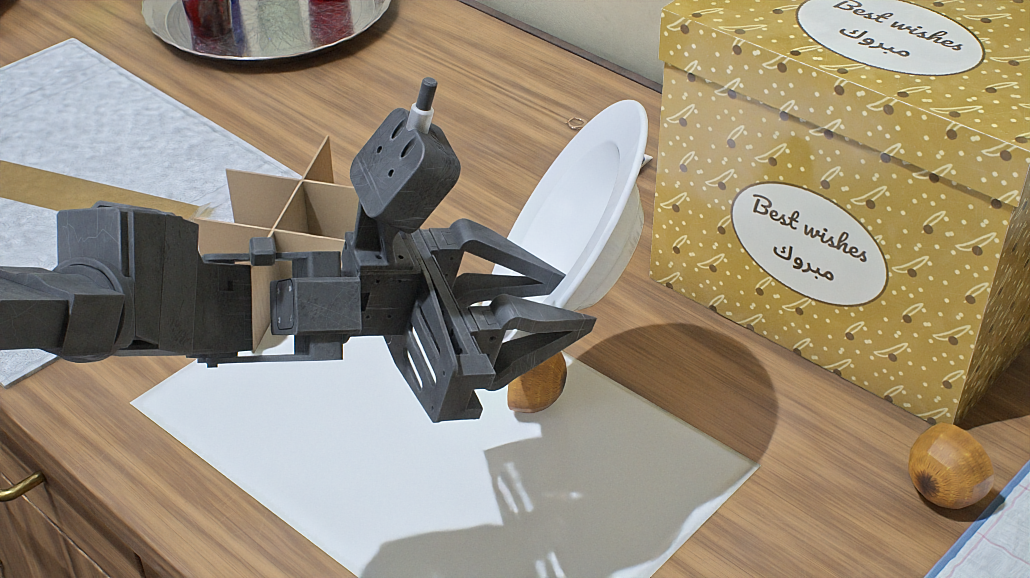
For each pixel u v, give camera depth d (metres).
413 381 0.713
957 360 0.914
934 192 0.859
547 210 0.885
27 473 1.100
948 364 0.921
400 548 0.876
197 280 0.638
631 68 1.366
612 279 0.800
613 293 1.072
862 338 0.963
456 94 1.303
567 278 0.765
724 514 0.897
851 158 0.890
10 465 1.127
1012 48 0.886
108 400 0.984
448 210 1.159
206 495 0.913
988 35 0.899
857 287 0.942
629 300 1.066
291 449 0.944
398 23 1.411
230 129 1.258
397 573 0.861
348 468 0.930
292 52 1.362
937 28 0.907
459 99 1.296
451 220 1.148
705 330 1.038
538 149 1.229
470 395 0.683
